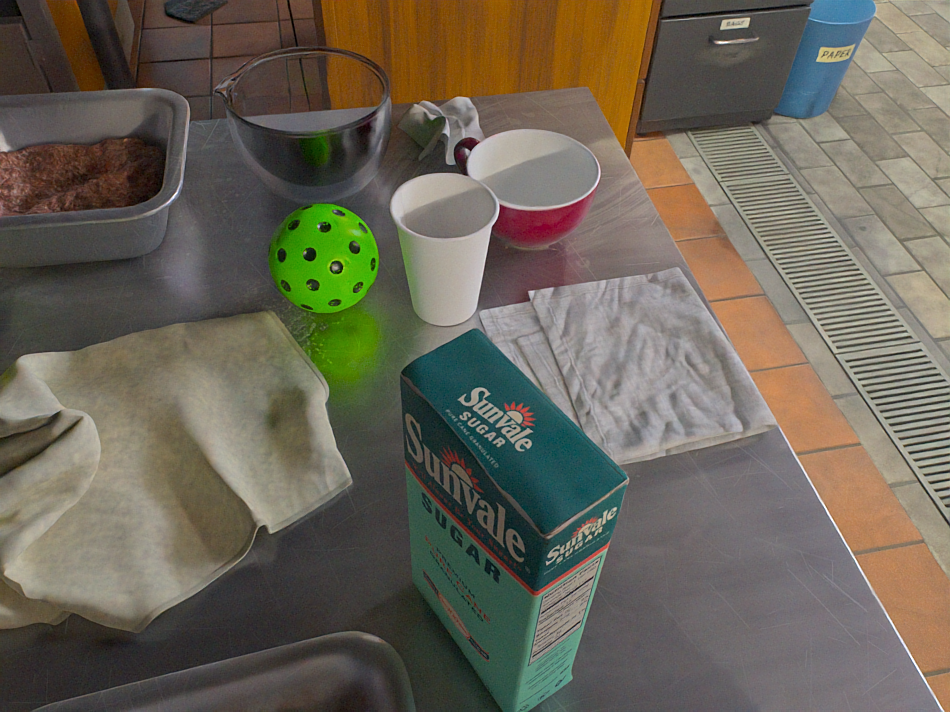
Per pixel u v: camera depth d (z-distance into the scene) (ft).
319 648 1.294
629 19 4.585
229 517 1.495
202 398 1.651
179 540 1.477
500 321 1.878
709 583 1.463
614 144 2.379
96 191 1.951
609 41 4.658
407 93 4.634
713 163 7.019
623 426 1.669
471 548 1.069
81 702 1.234
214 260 2.002
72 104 2.076
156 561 1.443
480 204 1.786
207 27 8.382
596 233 2.108
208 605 1.413
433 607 1.369
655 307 1.905
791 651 1.386
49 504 1.475
